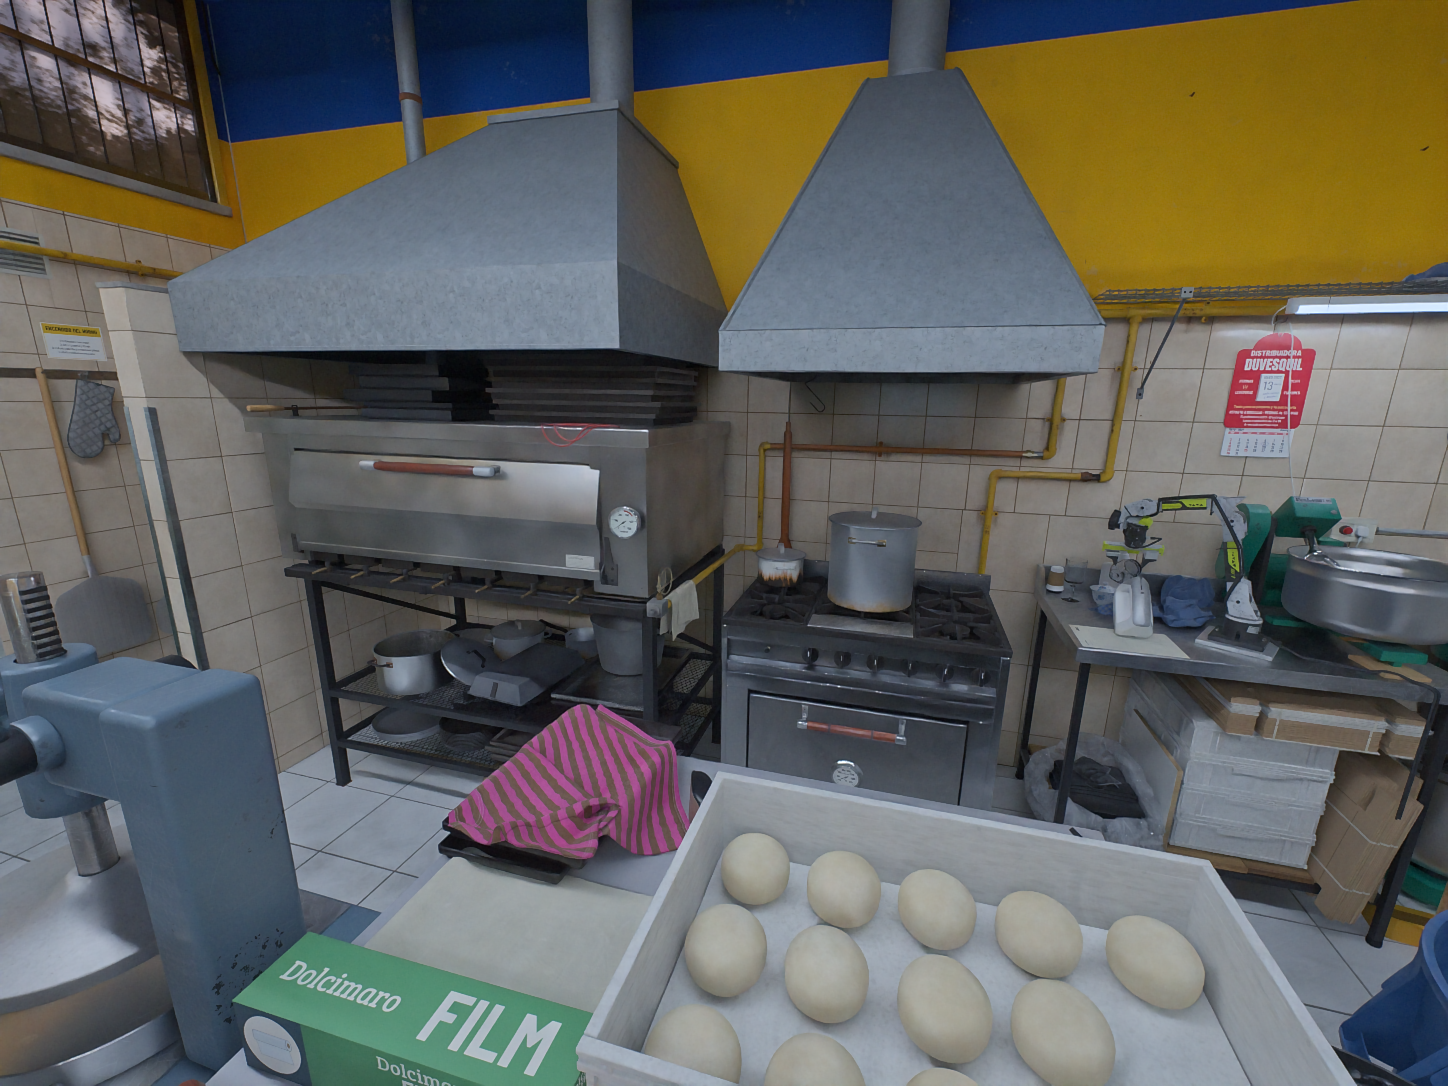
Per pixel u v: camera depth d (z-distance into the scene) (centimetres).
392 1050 63.2
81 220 272.1
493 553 212.8
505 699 236.6
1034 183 233.7
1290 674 180.8
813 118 249.1
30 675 76.0
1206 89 213.8
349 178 312.9
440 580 226.4
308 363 270.6
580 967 82.6
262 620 260.2
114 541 293.1
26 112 255.6
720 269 272.9
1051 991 60.2
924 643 202.5
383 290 193.0
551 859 96.9
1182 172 220.8
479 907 92.0
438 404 220.4
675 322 215.5
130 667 79.1
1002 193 176.2
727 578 305.8
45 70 260.1
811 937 65.9
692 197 269.1
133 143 290.7
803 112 249.6
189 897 72.2
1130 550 218.9
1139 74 217.8
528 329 182.5
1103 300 236.2
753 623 217.8
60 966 76.1
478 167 212.4
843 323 165.6
